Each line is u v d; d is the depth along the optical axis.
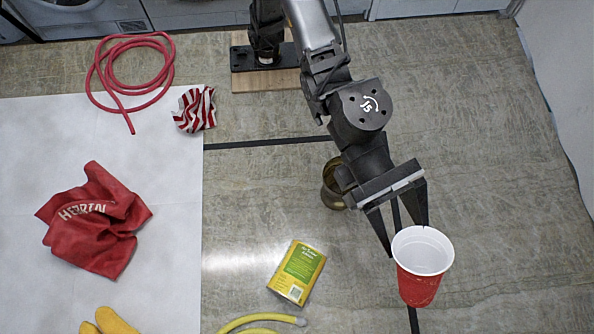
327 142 0.900
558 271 0.782
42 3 1.849
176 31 2.172
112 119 0.926
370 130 0.457
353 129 0.467
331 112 0.515
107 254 0.795
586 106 0.817
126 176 0.868
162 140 0.903
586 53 0.805
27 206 0.842
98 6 1.956
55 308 0.759
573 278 0.777
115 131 0.913
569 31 0.849
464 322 0.746
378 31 1.028
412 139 0.901
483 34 1.022
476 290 0.769
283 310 0.757
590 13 0.786
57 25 2.046
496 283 0.774
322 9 0.542
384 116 0.462
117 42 1.018
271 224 0.824
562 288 0.769
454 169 0.871
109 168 0.876
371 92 0.479
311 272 0.720
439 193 0.849
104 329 0.677
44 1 1.846
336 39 0.540
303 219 0.828
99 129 0.916
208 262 0.794
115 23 2.072
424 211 0.534
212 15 2.088
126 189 0.793
